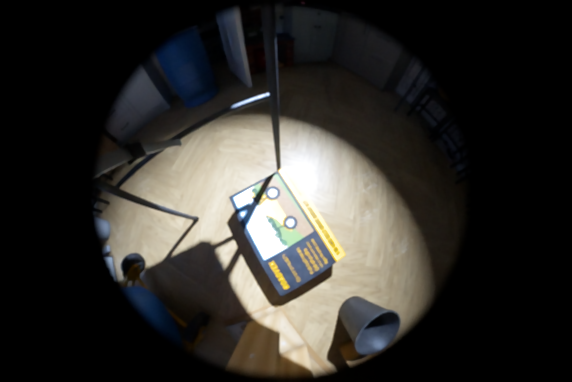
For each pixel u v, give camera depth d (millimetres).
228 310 459
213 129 886
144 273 486
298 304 477
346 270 530
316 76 1232
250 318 433
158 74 864
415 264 495
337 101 1010
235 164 756
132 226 598
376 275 505
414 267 489
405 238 563
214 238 597
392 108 1042
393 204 644
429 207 621
